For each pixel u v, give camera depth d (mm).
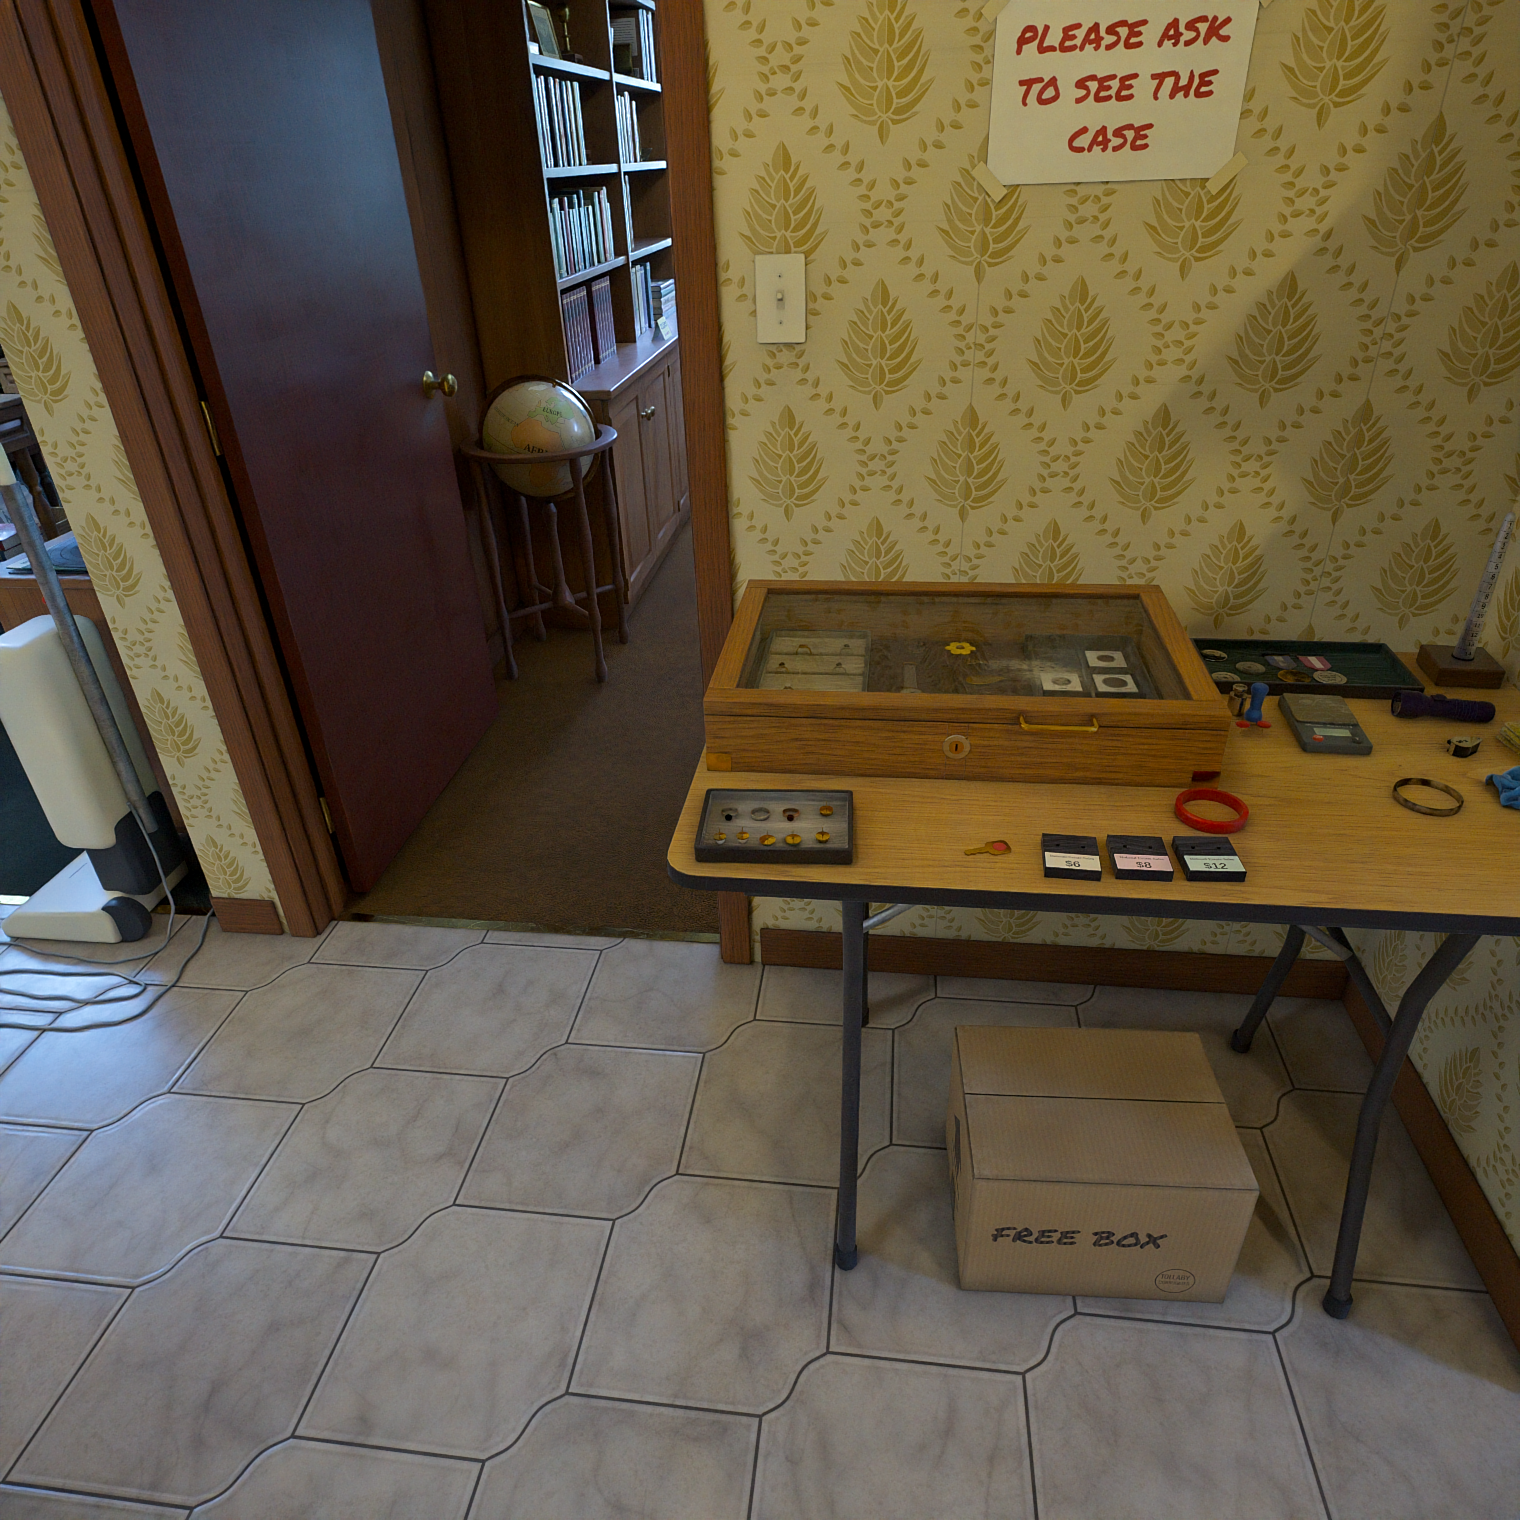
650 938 2124
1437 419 1400
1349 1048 1807
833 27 1265
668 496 4039
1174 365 1408
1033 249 1359
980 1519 1208
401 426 2353
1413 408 1397
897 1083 1775
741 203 1375
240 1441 1312
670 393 4006
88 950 2158
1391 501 1461
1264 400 1416
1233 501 1489
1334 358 1378
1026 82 1266
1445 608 1528
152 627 1837
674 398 4094
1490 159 1247
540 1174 1641
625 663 3290
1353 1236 1362
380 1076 1830
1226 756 1255
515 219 2917
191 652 1854
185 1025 1957
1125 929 1900
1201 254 1337
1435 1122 1567
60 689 1953
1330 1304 1395
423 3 2692
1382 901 1010
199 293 1666
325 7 1993
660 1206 1584
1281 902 1014
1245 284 1348
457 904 2248
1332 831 1113
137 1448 1309
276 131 1853
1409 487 1449
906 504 1552
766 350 1466
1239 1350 1366
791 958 2025
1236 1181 1305
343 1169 1663
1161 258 1345
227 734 1920
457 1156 1677
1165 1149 1349
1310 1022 1863
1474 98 1220
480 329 3083
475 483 2907
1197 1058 1481
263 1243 1553
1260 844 1098
